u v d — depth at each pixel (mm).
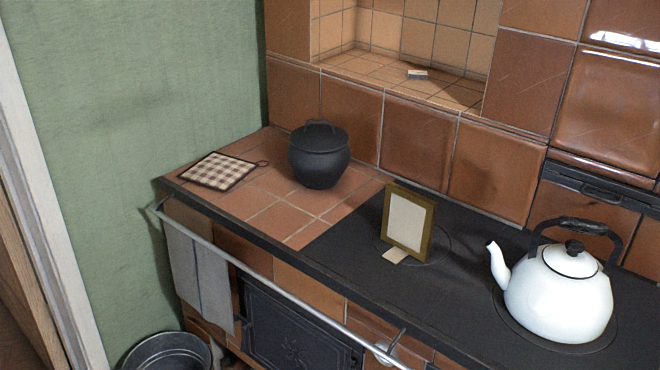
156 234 1598
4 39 1065
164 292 1716
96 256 1453
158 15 1336
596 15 990
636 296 1100
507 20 1097
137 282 1607
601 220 1147
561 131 1122
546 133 1144
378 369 1160
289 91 1599
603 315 970
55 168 1266
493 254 1041
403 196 1138
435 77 1438
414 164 1414
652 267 1121
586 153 1107
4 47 1071
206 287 1385
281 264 1231
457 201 1378
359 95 1437
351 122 1488
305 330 1271
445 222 1302
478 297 1087
